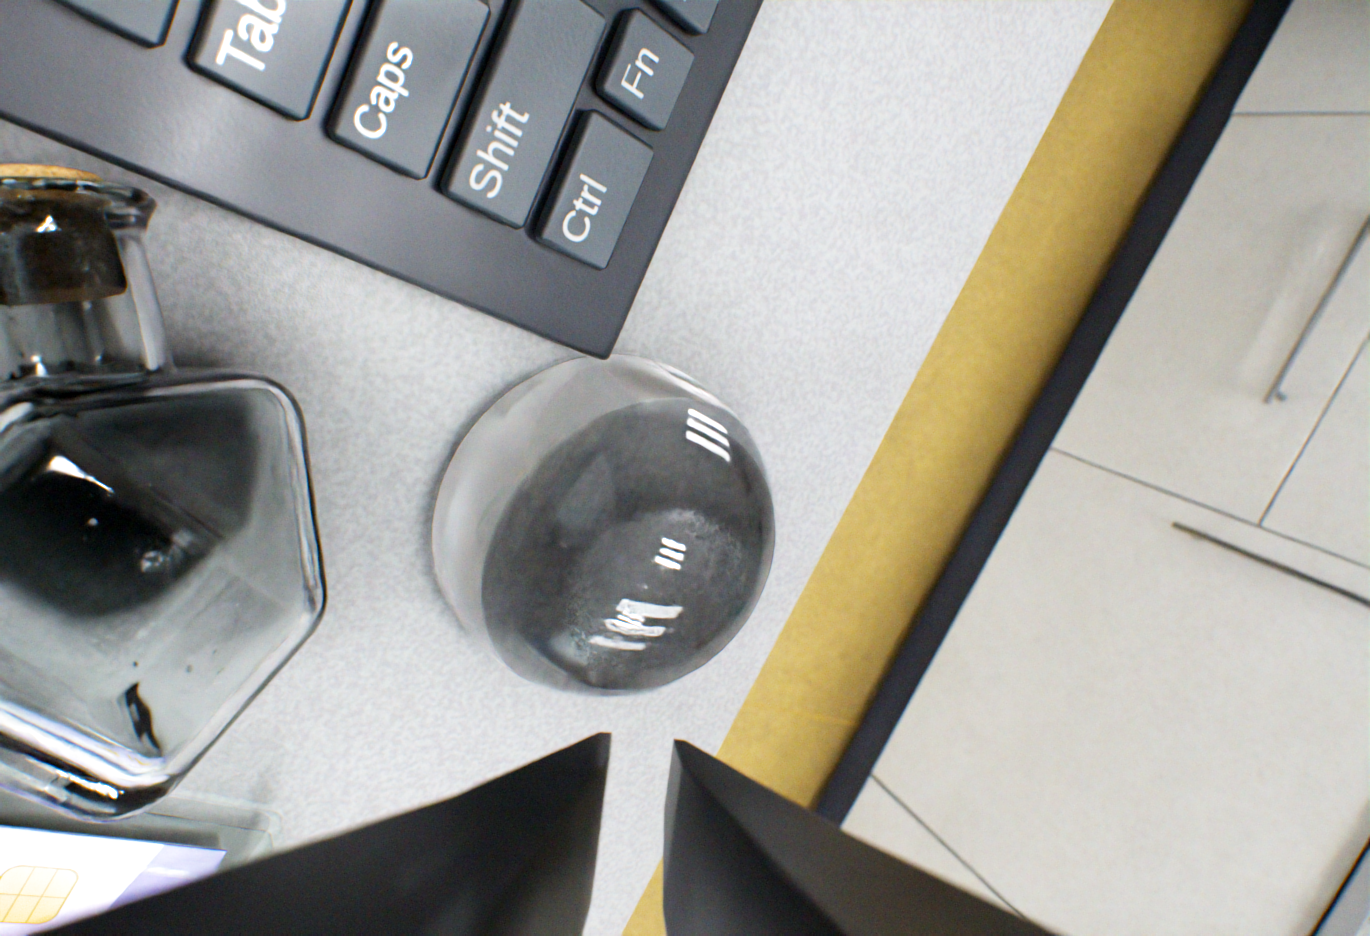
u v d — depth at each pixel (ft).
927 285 0.748
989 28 0.683
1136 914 3.562
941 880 0.197
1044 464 4.556
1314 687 3.351
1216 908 3.361
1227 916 3.326
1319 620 3.409
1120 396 4.357
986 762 4.269
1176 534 3.929
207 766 0.554
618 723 0.736
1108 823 3.755
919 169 0.696
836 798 5.100
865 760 5.031
